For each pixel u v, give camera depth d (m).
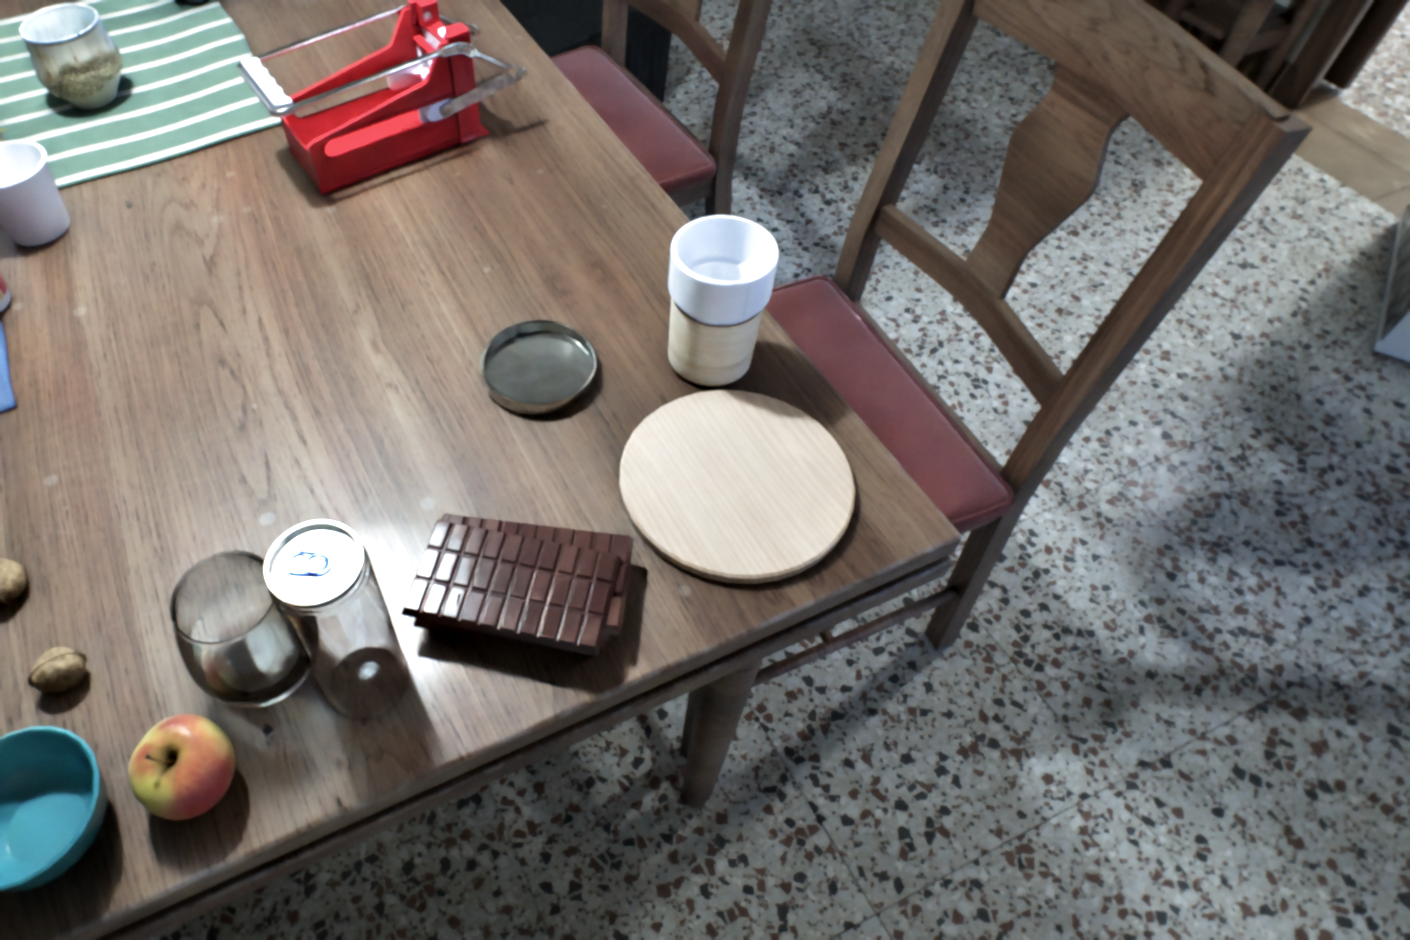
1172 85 0.838
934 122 2.322
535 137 1.034
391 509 0.730
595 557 0.653
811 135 2.305
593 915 1.237
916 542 0.696
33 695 0.644
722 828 1.300
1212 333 1.850
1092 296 1.925
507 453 0.761
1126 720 1.376
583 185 0.977
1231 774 1.323
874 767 1.345
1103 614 1.482
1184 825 1.283
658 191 0.967
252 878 0.592
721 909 1.237
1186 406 1.738
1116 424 1.717
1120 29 0.877
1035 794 1.315
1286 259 1.975
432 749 0.611
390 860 1.288
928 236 1.163
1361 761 1.328
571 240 0.923
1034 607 1.494
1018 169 1.026
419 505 0.732
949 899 1.235
